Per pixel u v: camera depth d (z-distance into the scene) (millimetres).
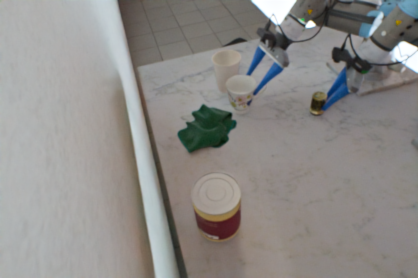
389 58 903
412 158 750
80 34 525
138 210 648
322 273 584
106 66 773
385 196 685
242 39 2939
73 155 300
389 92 921
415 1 621
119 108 804
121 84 1068
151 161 1635
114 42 1294
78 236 255
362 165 747
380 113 864
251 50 1153
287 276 586
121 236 418
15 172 181
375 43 688
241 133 857
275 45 811
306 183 725
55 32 361
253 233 650
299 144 810
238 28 3130
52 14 372
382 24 674
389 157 757
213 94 990
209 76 1062
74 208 263
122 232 431
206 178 617
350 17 757
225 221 582
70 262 226
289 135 836
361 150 779
